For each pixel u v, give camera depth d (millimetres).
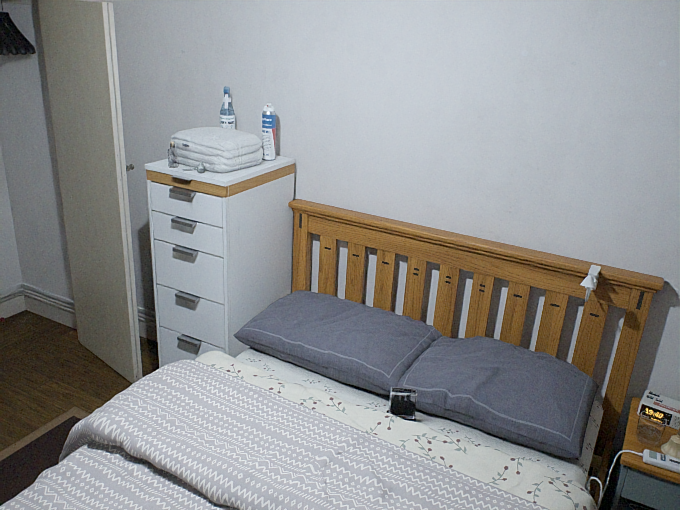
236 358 2447
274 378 2201
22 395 3066
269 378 2190
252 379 2193
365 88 2508
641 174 2125
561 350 2461
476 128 2345
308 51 2577
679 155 2053
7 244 3679
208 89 2882
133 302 3002
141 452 1777
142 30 2957
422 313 2711
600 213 2229
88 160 2900
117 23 3017
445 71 2333
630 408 2276
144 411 1911
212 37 2781
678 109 2013
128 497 1691
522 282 2380
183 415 1916
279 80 2686
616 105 2095
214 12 2735
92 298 3257
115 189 2794
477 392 2077
